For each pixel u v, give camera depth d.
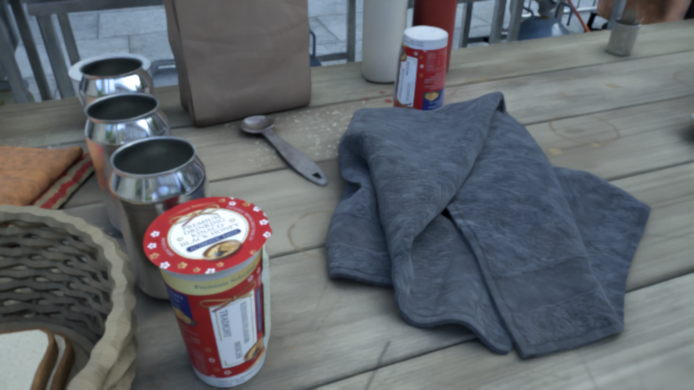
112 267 0.316
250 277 0.310
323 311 0.409
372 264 0.439
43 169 0.509
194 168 0.375
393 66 0.752
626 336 0.392
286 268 0.448
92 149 0.430
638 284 0.437
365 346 0.382
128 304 0.294
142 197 0.356
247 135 0.637
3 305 0.390
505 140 0.531
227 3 0.584
